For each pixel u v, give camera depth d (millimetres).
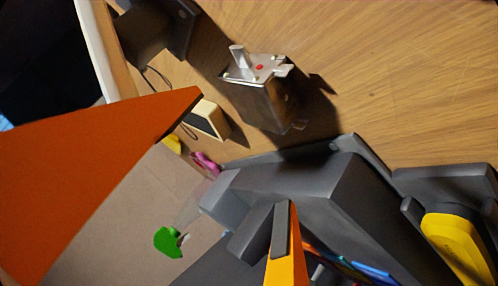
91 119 51
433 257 206
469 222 132
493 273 145
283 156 276
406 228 194
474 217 134
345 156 185
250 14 148
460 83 102
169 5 175
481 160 124
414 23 96
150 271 709
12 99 3297
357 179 178
